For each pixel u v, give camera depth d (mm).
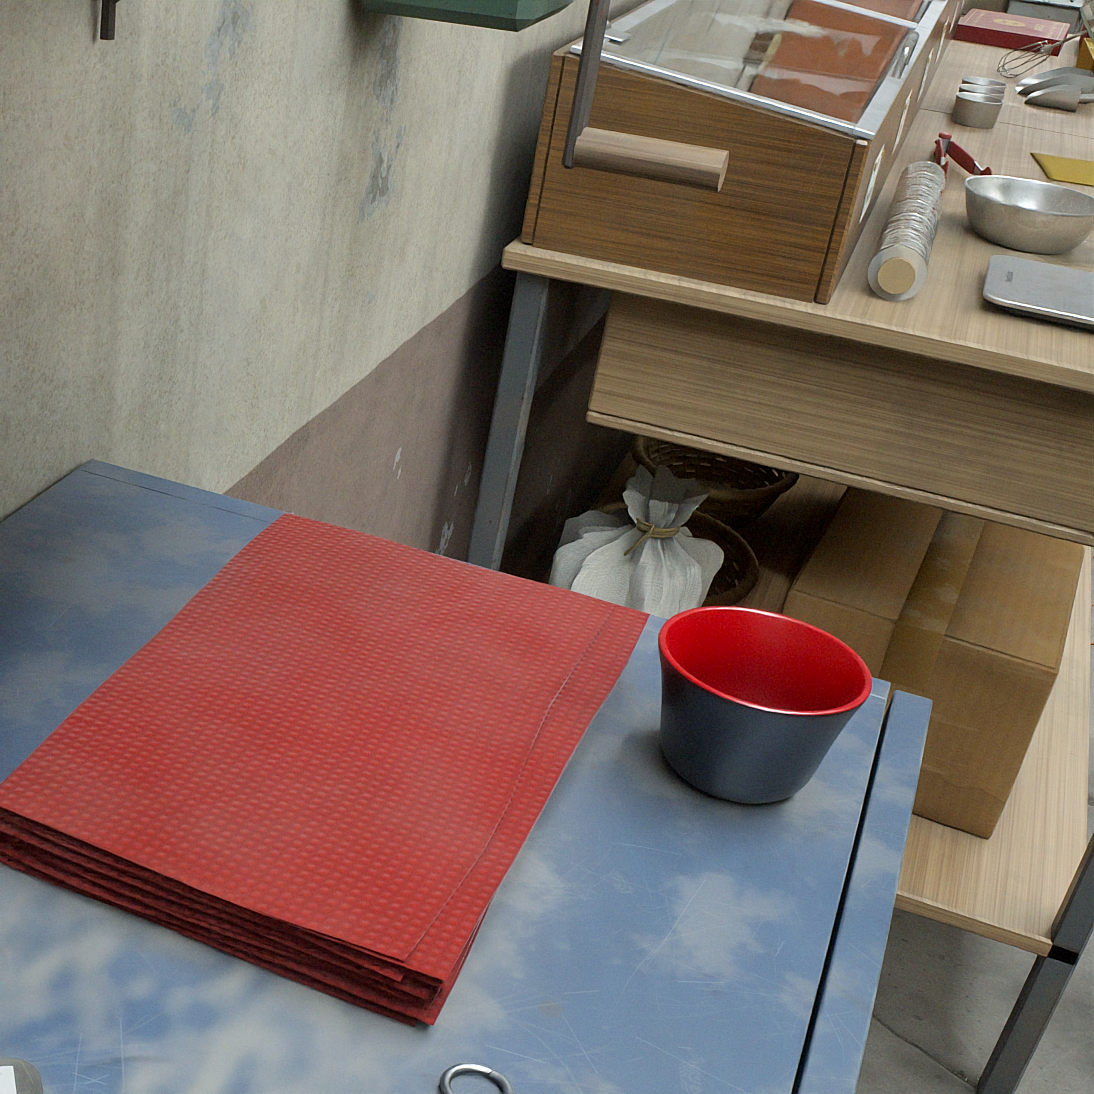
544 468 2218
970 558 1786
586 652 715
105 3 807
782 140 1388
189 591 810
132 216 914
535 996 562
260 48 1000
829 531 1835
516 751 645
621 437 2770
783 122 1381
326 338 1264
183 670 692
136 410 993
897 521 1865
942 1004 1784
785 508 2396
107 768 627
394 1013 551
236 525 875
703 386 1548
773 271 1438
